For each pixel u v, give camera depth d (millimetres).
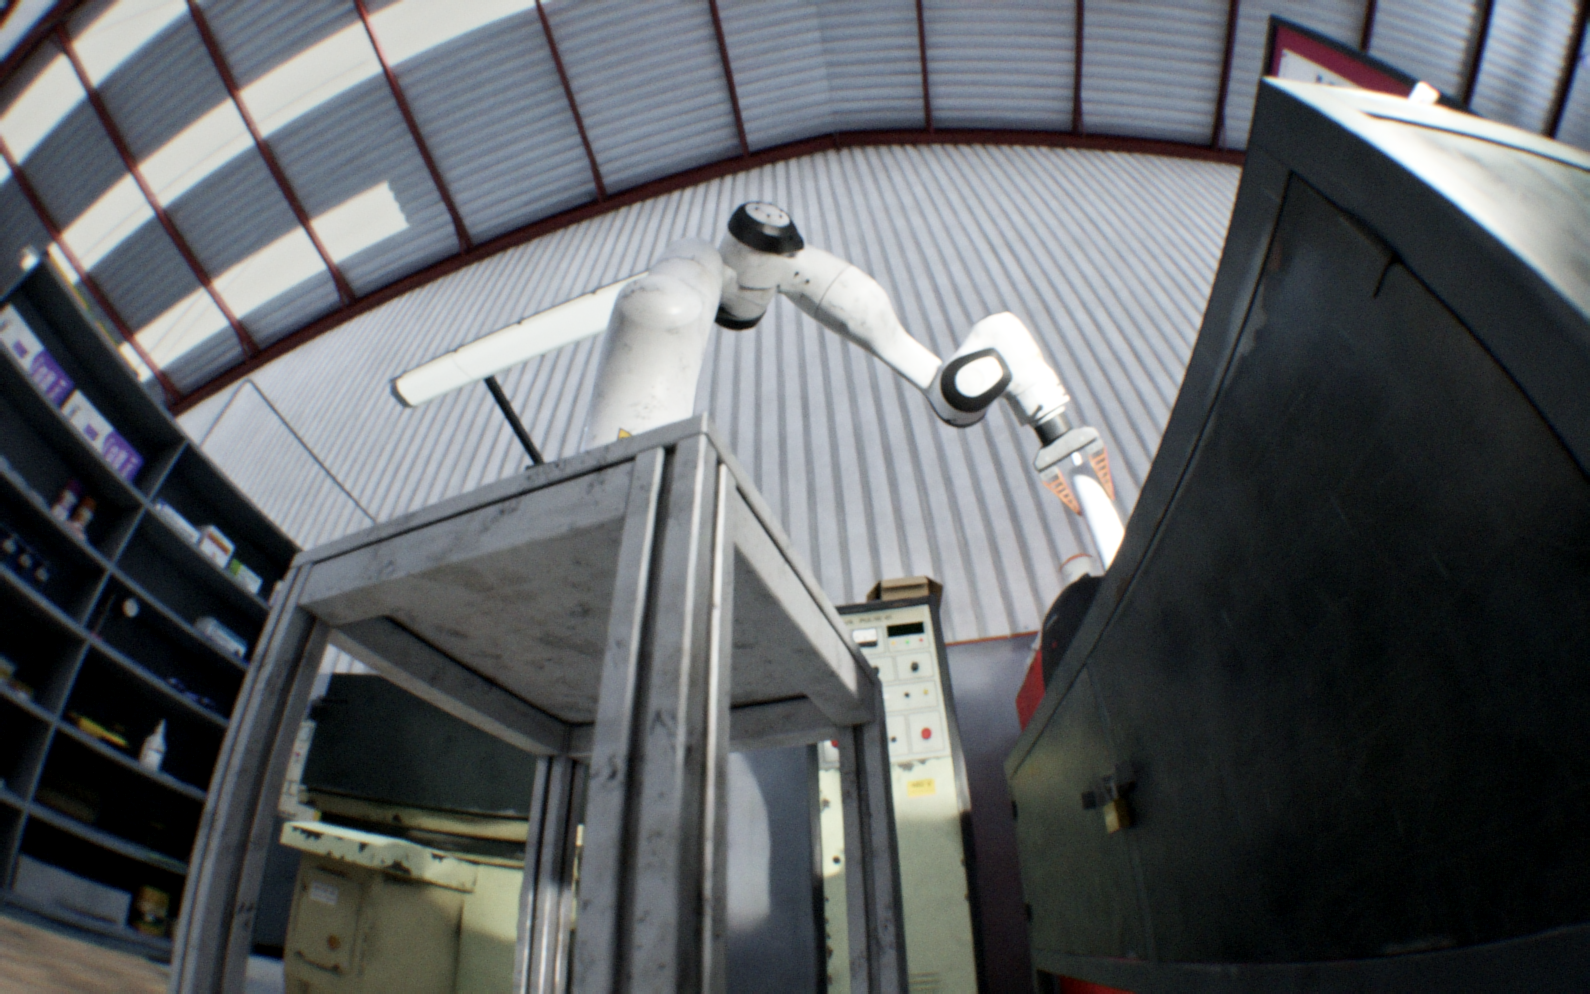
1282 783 368
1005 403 4119
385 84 5669
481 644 494
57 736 1106
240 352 7273
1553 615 139
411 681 474
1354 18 4214
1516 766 149
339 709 1507
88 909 848
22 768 837
